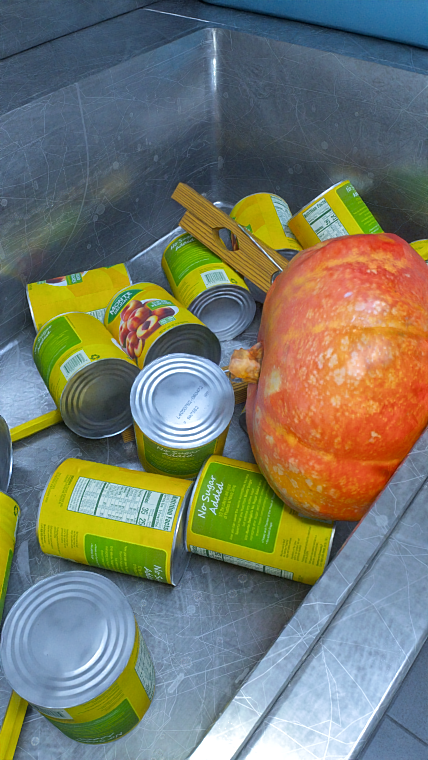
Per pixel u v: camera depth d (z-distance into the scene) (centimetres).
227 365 59.3
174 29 64.4
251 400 38.0
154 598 43.4
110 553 40.3
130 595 43.6
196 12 68.6
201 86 68.0
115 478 42.0
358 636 20.0
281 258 56.5
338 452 29.1
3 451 49.7
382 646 19.7
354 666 19.3
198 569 44.9
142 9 70.3
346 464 29.4
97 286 57.1
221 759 17.6
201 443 41.1
